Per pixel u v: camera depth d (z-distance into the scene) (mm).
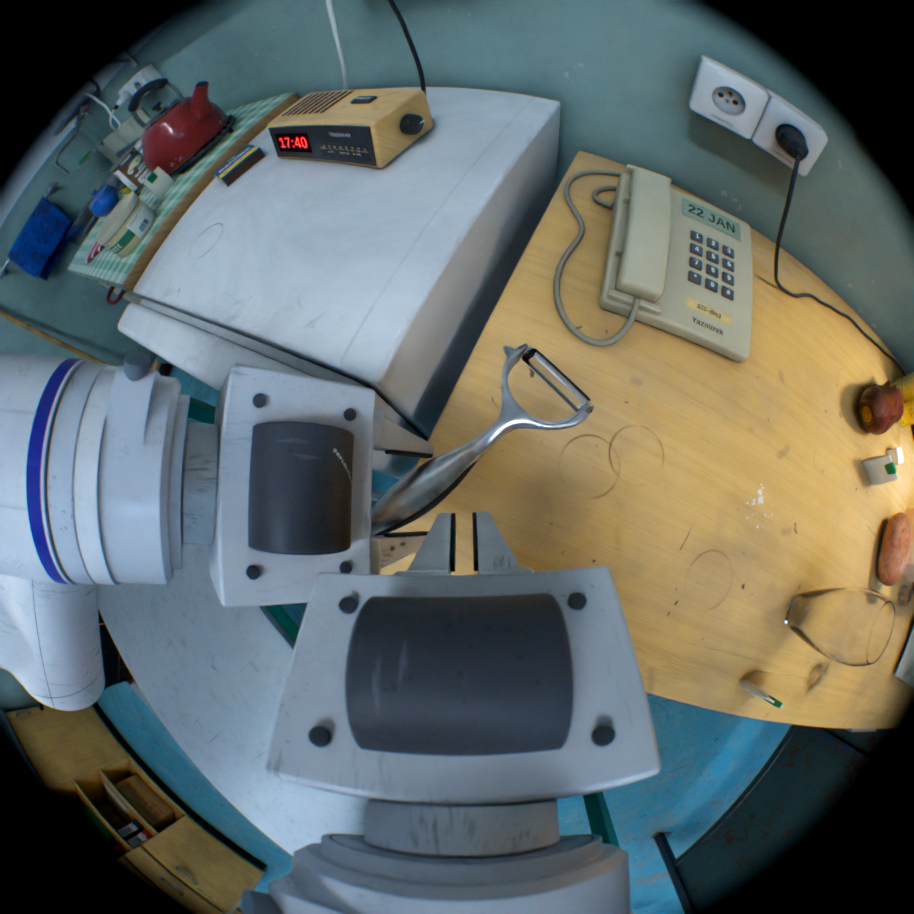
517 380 346
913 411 197
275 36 238
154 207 385
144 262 372
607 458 322
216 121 350
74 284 787
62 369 76
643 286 285
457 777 63
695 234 291
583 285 352
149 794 902
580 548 313
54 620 116
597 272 352
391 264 287
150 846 488
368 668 71
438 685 68
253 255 320
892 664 168
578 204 371
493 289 437
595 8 133
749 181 266
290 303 297
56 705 94
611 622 95
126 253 360
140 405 95
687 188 353
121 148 523
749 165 242
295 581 144
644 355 331
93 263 412
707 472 303
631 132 314
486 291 414
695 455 308
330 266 297
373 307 282
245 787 389
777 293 313
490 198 291
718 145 248
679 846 666
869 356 268
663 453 314
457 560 328
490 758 66
